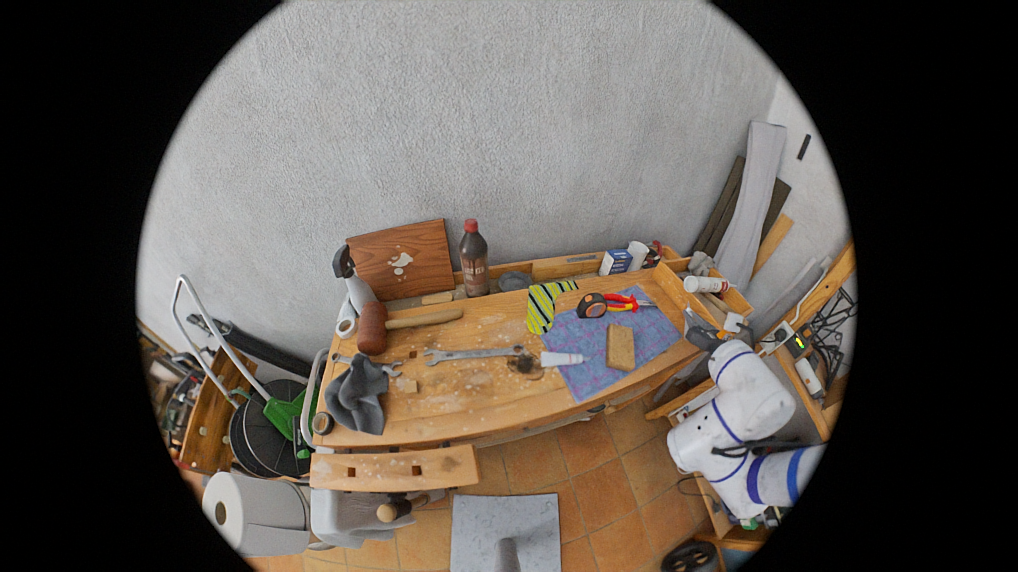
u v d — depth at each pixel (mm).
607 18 227
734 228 594
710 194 650
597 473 870
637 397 906
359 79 264
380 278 593
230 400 454
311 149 327
